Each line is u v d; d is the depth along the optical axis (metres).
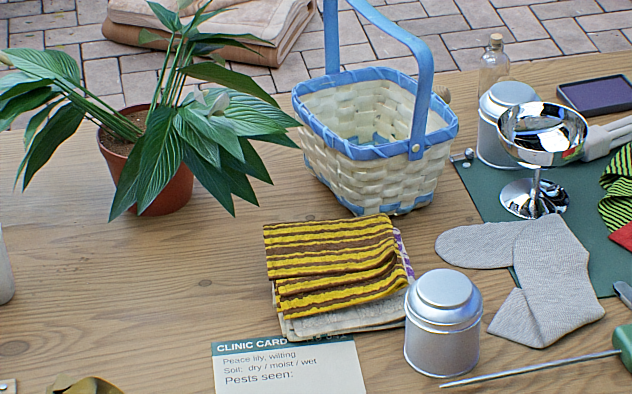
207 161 1.331
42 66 1.394
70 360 1.263
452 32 3.648
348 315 1.279
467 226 1.417
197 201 1.476
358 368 1.241
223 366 1.248
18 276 1.373
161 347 1.275
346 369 1.240
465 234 1.404
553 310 1.283
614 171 1.468
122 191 1.311
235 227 1.433
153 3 1.517
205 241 1.414
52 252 1.405
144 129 1.439
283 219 1.443
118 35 3.583
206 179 1.321
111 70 3.519
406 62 3.508
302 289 1.279
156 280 1.361
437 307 1.186
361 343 1.272
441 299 1.190
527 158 1.367
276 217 1.447
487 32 3.636
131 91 3.425
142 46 3.591
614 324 1.284
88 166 1.541
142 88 3.436
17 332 1.299
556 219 1.402
